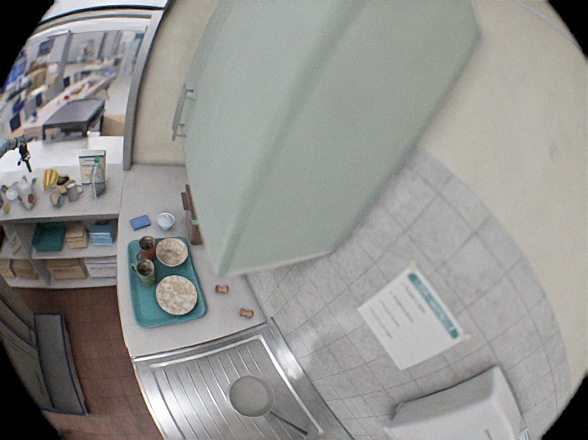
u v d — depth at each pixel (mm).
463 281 298
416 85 235
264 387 580
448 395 242
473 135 273
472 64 233
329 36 137
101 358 679
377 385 423
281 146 209
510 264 224
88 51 3957
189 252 860
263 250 345
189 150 480
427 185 356
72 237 699
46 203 451
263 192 245
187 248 869
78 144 823
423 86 243
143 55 599
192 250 898
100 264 960
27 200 303
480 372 225
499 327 221
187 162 495
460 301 298
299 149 225
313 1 132
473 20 149
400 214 405
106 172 828
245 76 232
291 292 689
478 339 252
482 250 272
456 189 311
